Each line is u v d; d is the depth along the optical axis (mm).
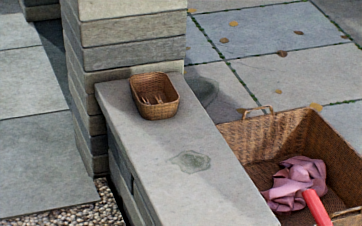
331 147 2537
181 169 1887
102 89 2169
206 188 1832
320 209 1808
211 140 1986
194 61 3247
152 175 1867
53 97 3004
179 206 1778
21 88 3051
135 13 2070
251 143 2626
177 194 1812
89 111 2284
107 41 2109
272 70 3203
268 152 2685
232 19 3558
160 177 1861
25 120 2877
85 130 2416
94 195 2398
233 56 3288
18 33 3408
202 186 1837
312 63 3255
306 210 2492
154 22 2109
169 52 2203
